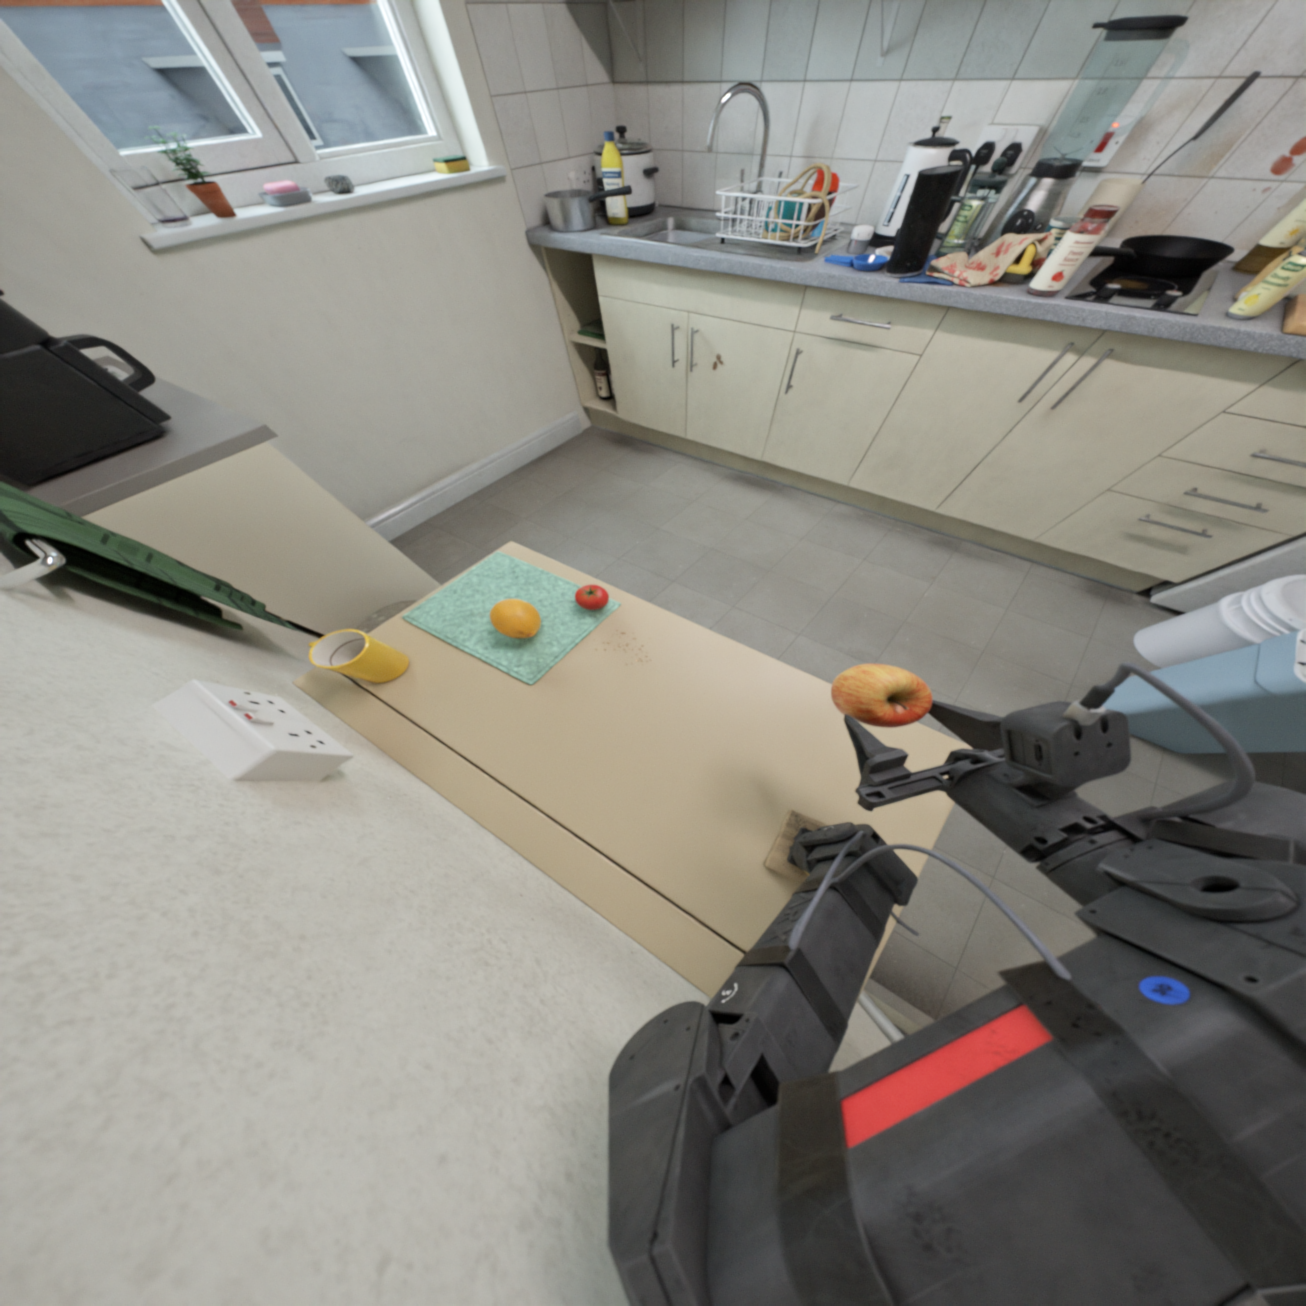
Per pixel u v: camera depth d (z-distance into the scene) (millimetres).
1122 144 996
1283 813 168
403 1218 132
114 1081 125
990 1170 101
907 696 312
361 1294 113
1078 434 1160
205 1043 146
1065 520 1383
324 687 601
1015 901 1009
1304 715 874
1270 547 1187
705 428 1832
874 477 1612
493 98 1167
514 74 1168
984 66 999
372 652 540
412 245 1243
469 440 1799
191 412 788
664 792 504
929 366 1200
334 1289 111
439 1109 168
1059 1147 101
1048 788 215
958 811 1127
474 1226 140
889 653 1415
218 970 172
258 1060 150
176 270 959
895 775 259
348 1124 147
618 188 1292
